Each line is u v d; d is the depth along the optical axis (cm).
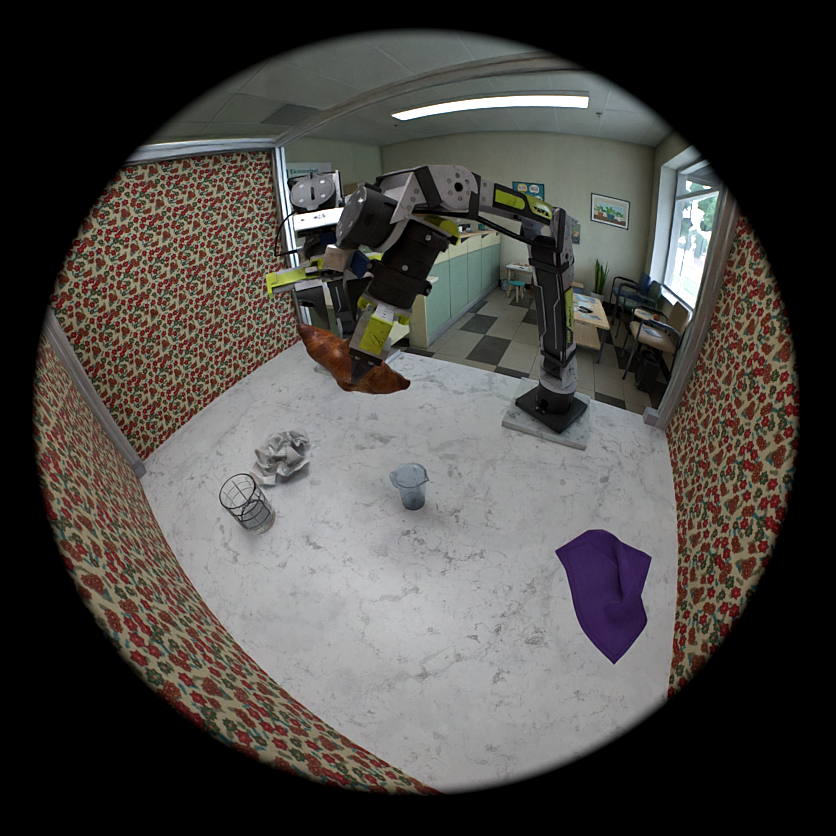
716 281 32.0
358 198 21.6
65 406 25.2
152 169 34.9
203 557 40.6
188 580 35.3
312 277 35.5
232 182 58.8
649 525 39.8
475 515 48.7
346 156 336.8
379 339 25.7
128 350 50.8
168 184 41.2
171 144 33.7
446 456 60.3
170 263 54.3
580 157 258.2
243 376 94.4
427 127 290.4
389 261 27.8
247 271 81.0
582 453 57.0
